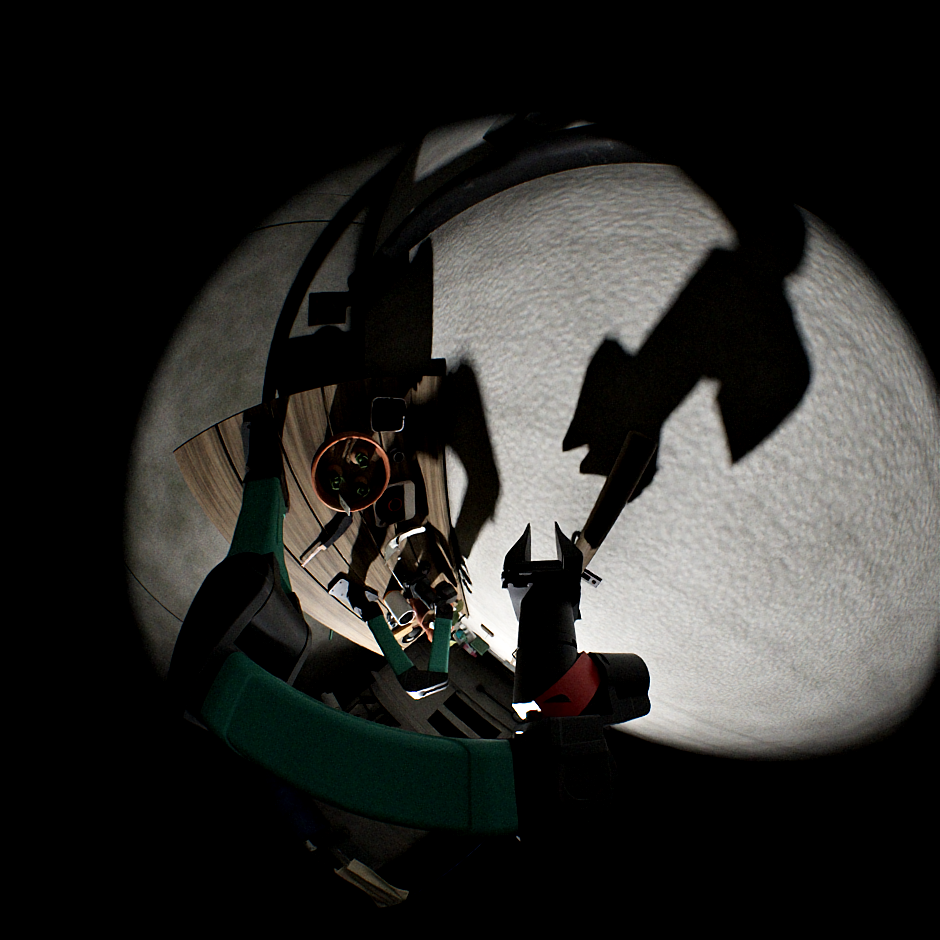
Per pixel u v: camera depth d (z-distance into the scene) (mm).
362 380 230
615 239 62
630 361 151
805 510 101
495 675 2159
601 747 64
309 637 86
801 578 120
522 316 171
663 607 280
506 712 1814
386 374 416
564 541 216
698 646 267
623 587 311
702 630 250
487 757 54
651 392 158
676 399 147
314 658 857
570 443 243
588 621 418
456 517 533
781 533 129
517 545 215
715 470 157
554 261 106
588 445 231
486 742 63
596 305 128
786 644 148
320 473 201
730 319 69
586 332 153
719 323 79
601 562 313
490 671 2184
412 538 598
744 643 204
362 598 435
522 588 182
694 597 237
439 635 478
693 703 353
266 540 73
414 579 585
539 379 216
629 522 251
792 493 107
